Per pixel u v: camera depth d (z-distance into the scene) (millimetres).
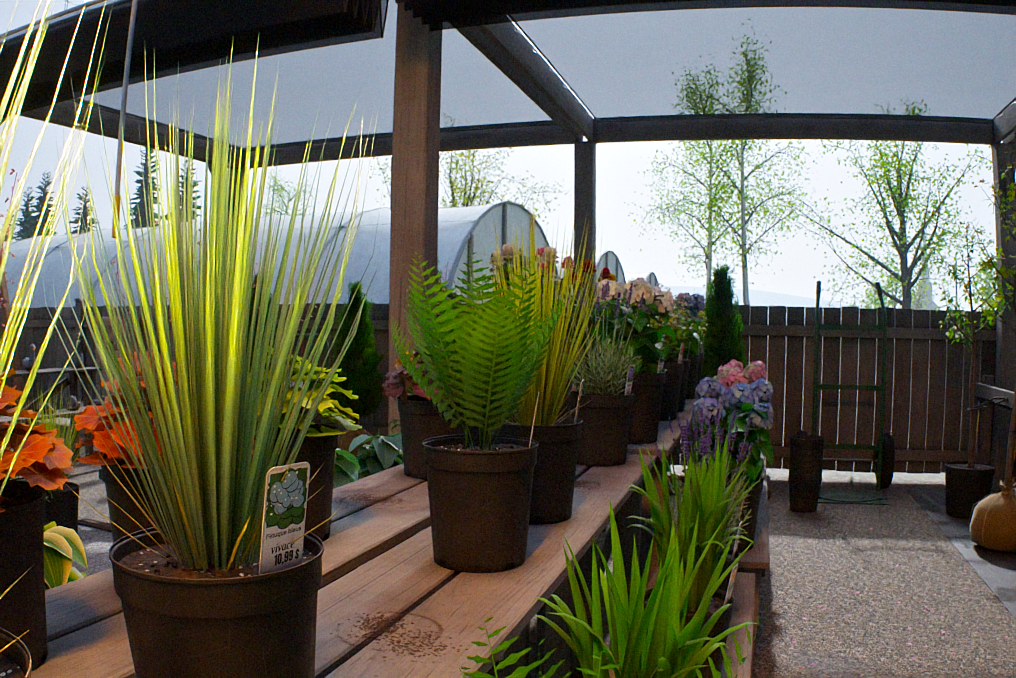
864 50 3746
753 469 2220
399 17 2948
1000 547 3426
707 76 4460
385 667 765
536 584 1041
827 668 2380
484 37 3812
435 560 1129
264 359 534
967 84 4097
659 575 718
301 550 557
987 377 4829
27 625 661
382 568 1098
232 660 511
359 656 789
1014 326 4897
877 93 4494
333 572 1097
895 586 3142
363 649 808
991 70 3788
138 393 499
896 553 3634
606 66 4418
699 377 4033
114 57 2969
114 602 886
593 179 5845
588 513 1449
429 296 3001
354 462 1921
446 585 1032
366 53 4190
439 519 1105
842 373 5544
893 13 3220
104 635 782
